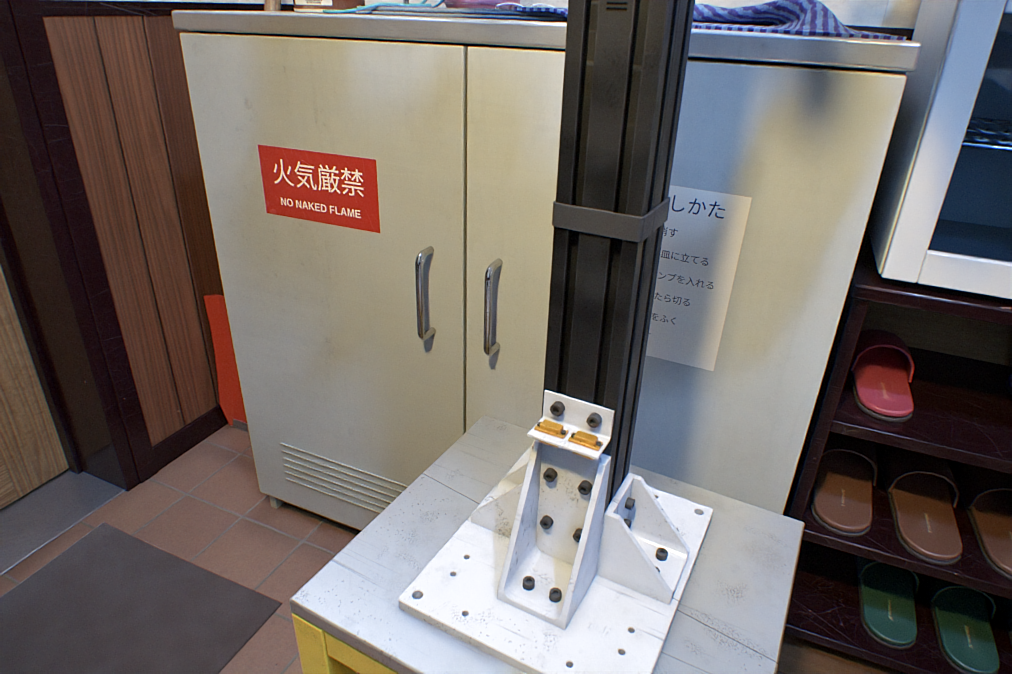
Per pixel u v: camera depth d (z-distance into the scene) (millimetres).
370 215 873
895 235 722
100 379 1202
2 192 1074
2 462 1223
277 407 1119
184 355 1385
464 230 828
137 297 1249
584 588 519
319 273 954
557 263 447
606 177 406
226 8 1292
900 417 843
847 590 1067
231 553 1175
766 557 581
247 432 1510
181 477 1359
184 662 970
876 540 910
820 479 1006
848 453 1069
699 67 638
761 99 627
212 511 1271
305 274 966
